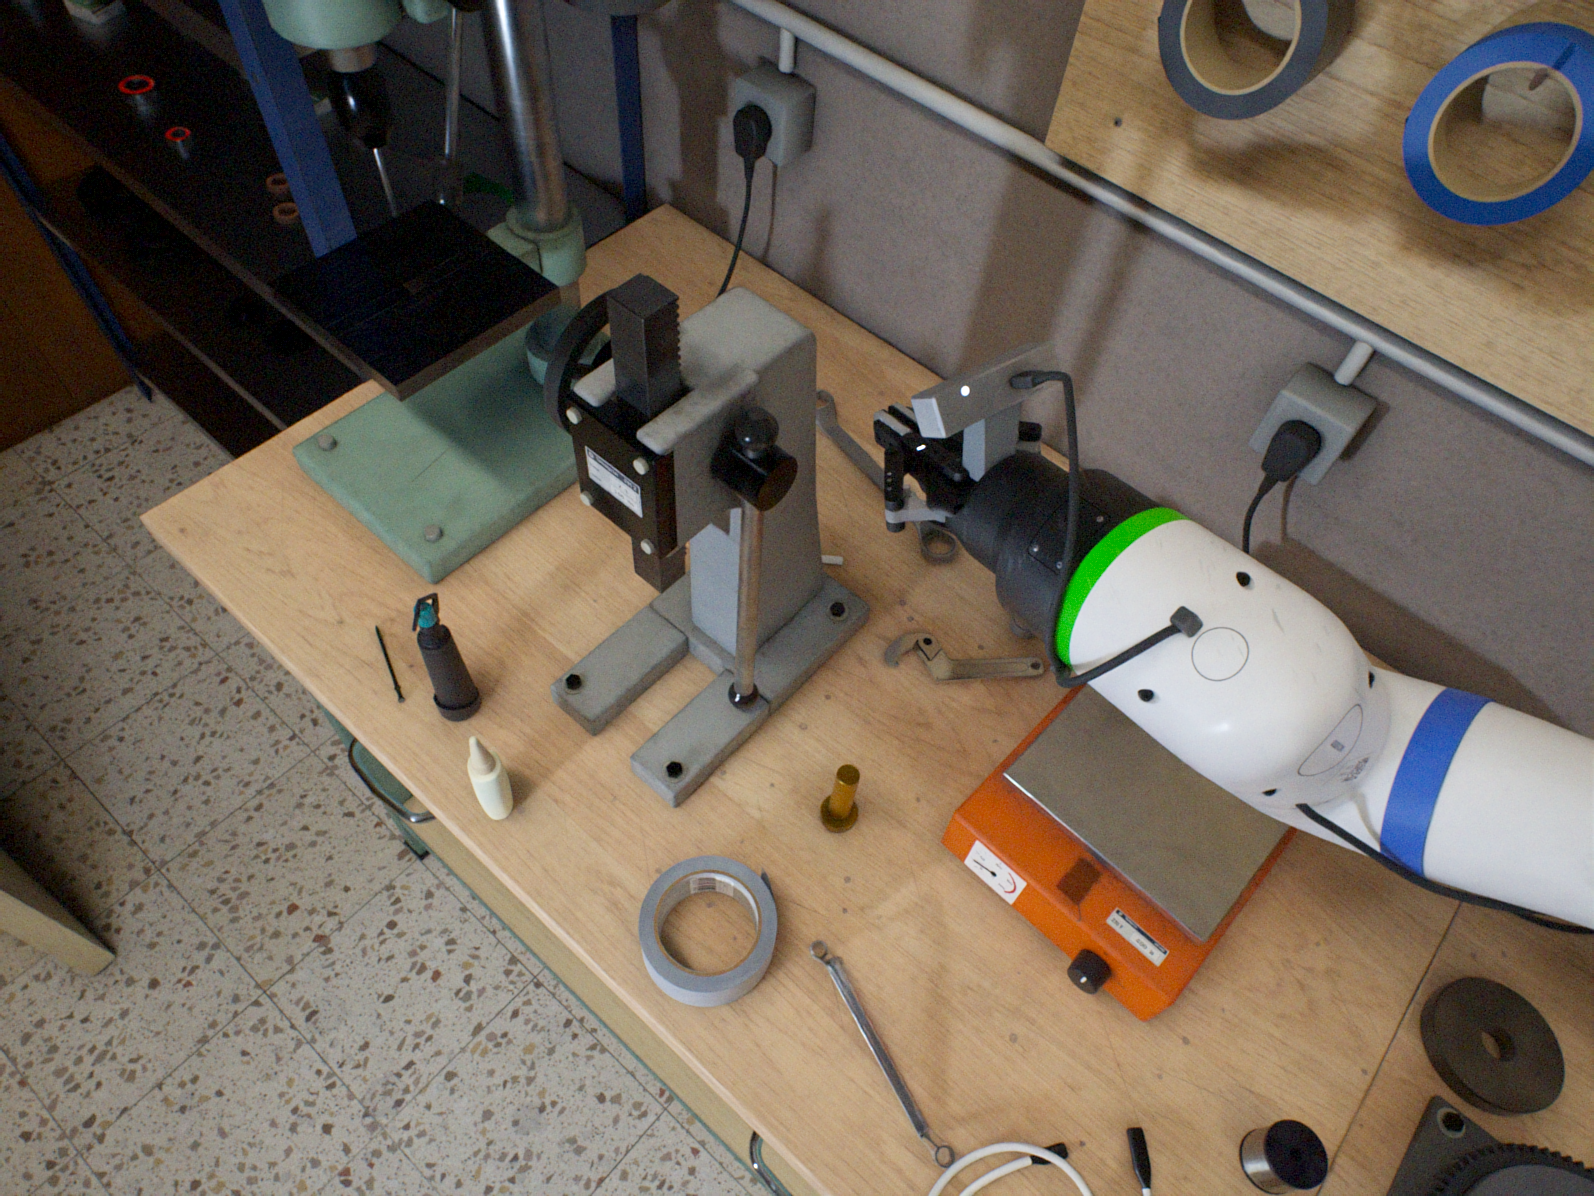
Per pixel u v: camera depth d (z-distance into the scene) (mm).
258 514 1059
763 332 688
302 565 1030
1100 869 844
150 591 2039
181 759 1856
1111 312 1036
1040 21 900
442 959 1706
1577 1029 881
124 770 1837
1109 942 812
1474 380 830
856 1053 823
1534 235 724
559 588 1040
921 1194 773
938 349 1228
